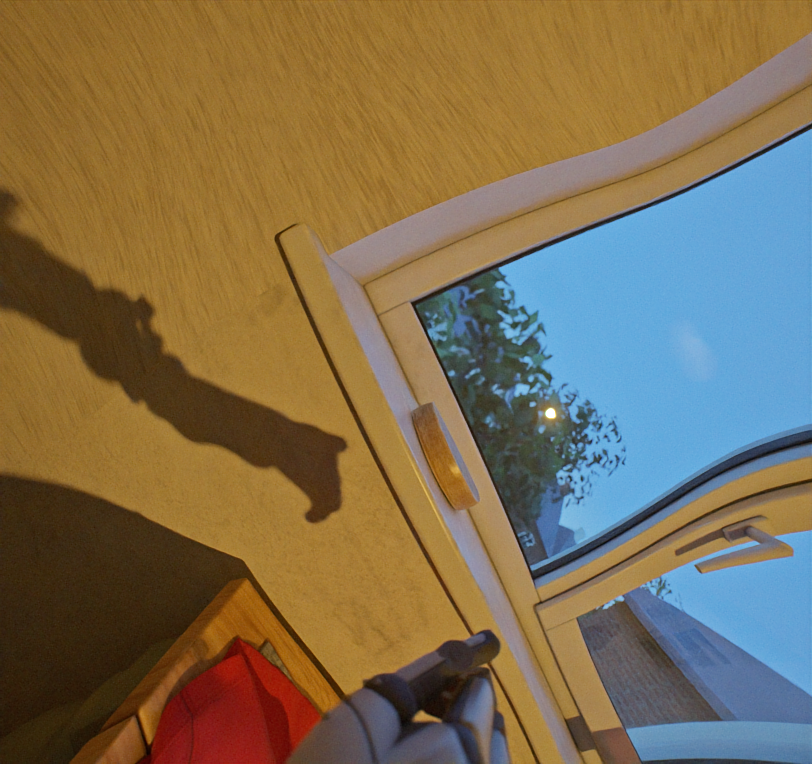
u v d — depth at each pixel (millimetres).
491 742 107
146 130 347
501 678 316
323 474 355
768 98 384
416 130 319
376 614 364
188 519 378
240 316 351
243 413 358
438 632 359
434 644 361
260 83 329
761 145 429
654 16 286
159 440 373
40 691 429
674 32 285
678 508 488
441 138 318
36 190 368
